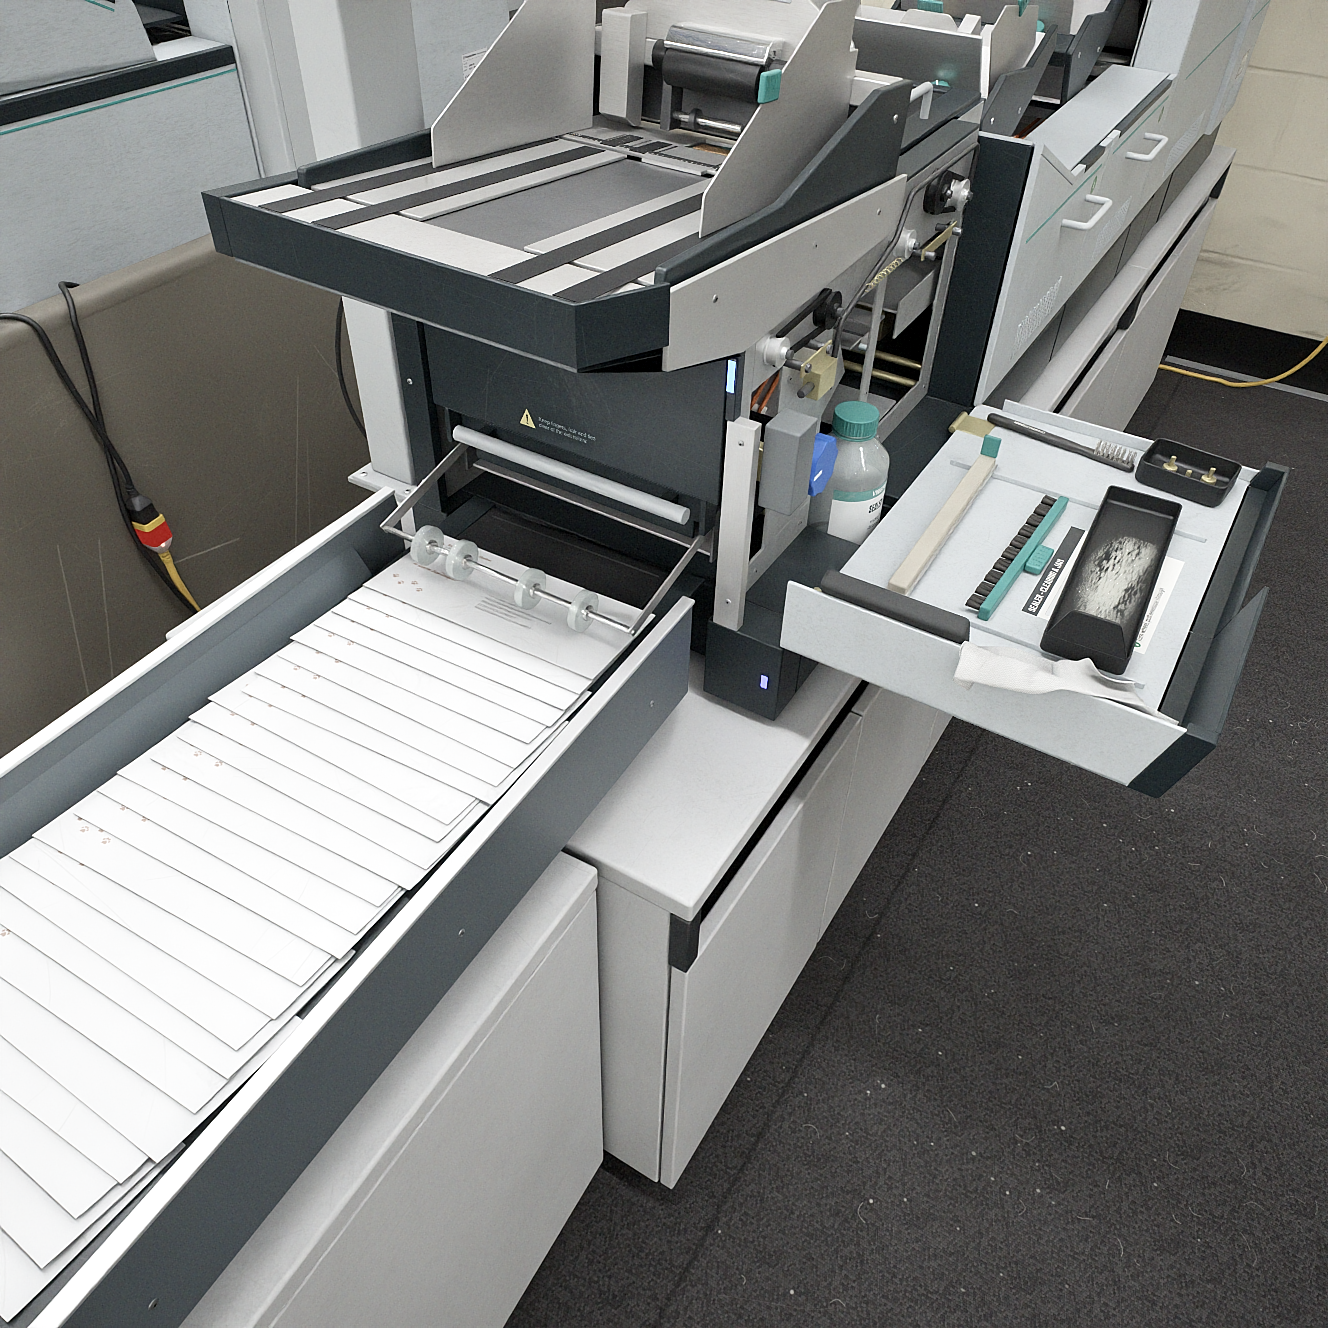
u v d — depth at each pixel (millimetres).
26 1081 640
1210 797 1801
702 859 928
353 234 740
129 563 1475
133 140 1436
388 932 674
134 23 1398
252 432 1589
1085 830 1741
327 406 1697
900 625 883
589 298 678
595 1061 1111
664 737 1032
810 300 909
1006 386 1393
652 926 943
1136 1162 1355
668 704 960
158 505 1489
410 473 1149
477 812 801
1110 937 1595
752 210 847
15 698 1390
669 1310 1219
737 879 1040
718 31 951
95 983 686
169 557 1499
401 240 739
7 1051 653
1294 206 2639
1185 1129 1388
